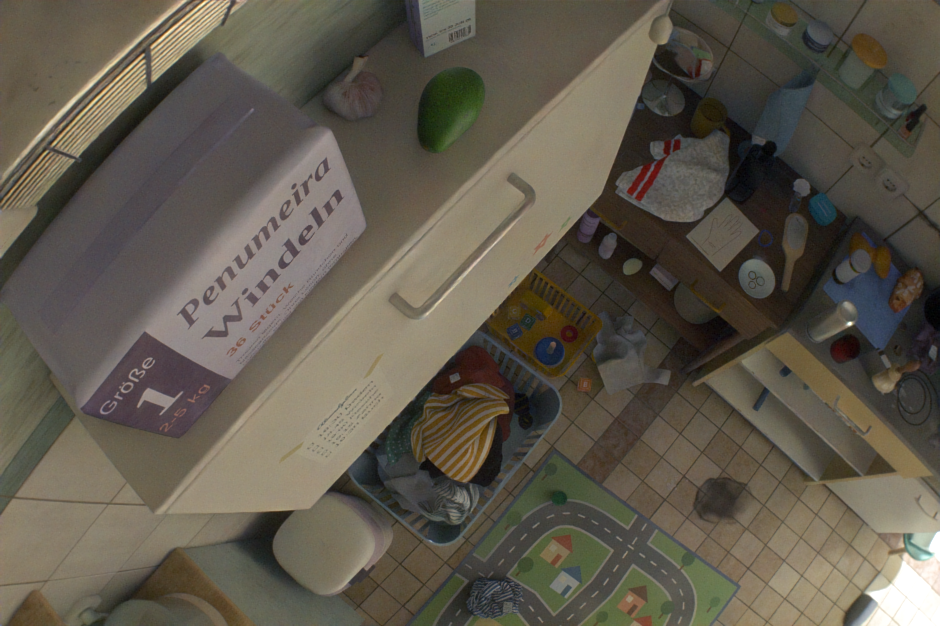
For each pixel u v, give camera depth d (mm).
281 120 424
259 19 499
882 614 1904
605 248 2007
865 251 1294
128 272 395
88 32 184
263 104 428
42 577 803
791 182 1517
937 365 1314
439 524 2061
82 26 182
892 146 1199
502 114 632
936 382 1323
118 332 383
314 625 1525
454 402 1843
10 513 635
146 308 389
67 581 893
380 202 607
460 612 1976
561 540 2040
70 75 184
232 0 255
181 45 263
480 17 669
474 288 940
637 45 732
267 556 1743
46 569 801
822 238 1474
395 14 652
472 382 1919
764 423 2022
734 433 2130
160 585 1224
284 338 572
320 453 878
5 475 587
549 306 2200
